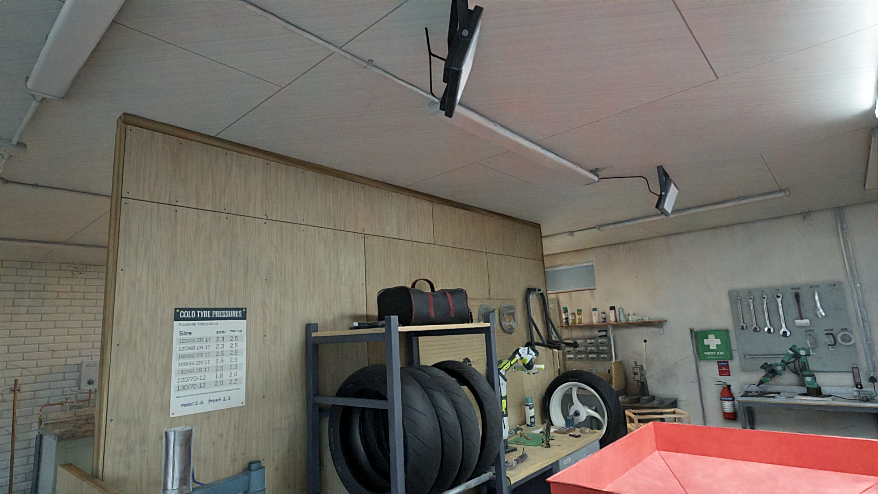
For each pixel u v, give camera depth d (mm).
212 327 1960
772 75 1851
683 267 5147
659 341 5235
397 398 1851
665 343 5192
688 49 1638
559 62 1672
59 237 3786
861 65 1814
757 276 4692
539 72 1730
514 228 3968
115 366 1684
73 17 1229
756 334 4622
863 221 4208
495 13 1391
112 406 1658
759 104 2103
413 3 1328
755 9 1441
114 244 1740
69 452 4227
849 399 3911
